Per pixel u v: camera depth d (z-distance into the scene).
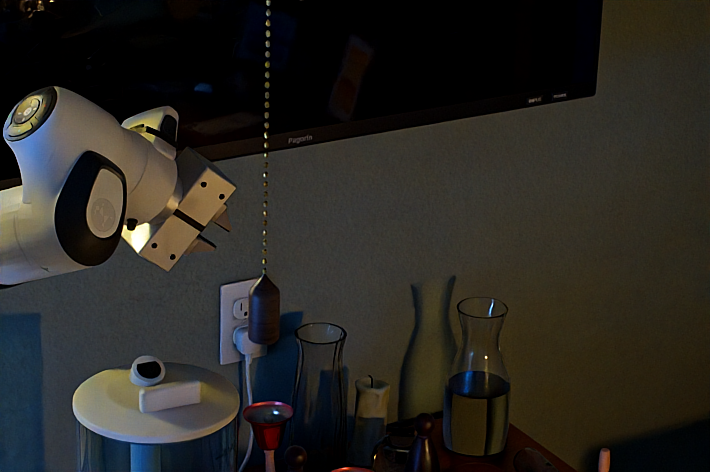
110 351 2.626
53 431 2.624
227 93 2.458
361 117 2.571
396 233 2.799
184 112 2.436
